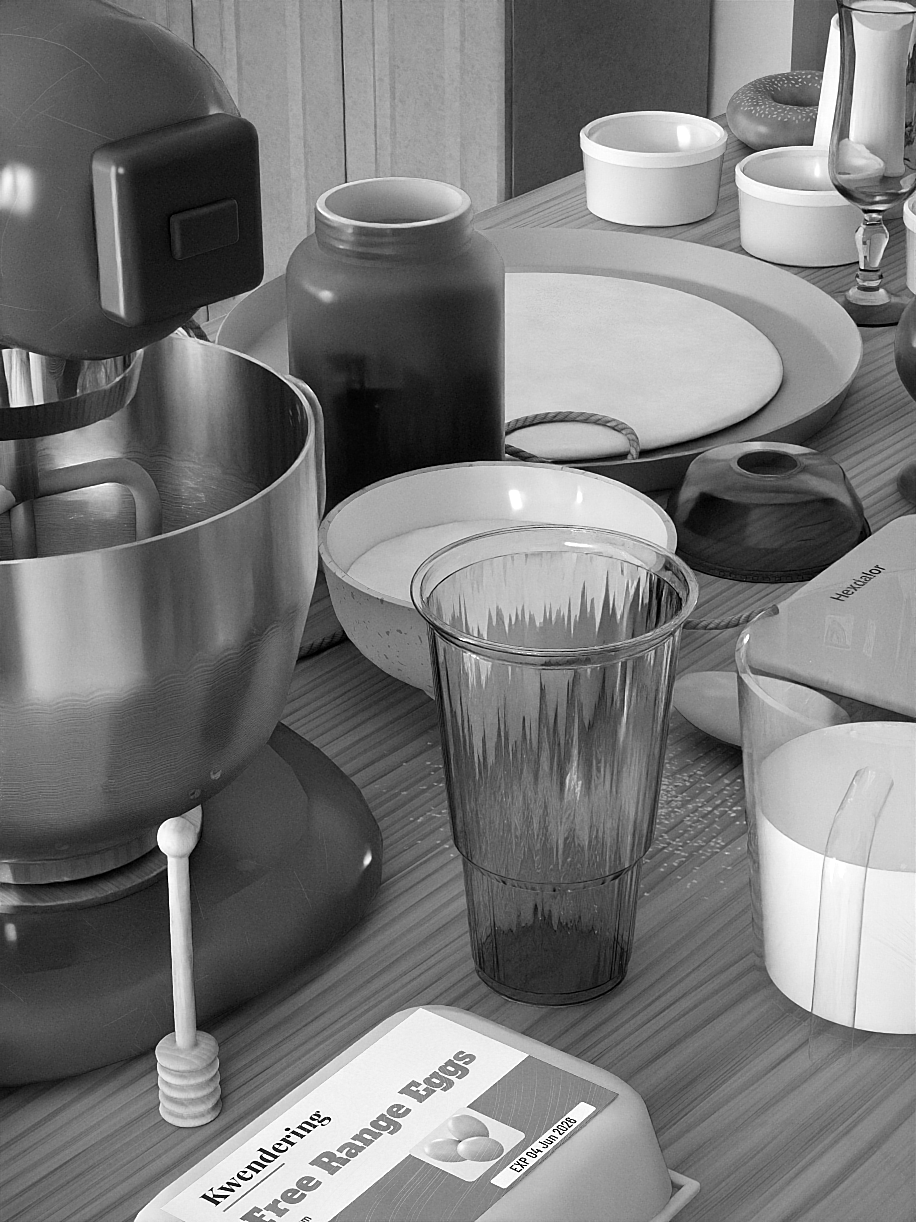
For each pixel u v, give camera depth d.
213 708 0.892
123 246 0.794
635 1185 0.789
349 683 1.162
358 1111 0.787
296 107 3.500
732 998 0.956
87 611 0.845
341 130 3.462
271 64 3.494
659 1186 0.799
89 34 0.807
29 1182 0.870
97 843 0.913
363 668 1.173
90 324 0.823
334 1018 0.948
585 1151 0.773
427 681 1.102
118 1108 0.904
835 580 1.204
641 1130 0.790
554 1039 0.936
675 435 1.365
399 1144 0.773
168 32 0.830
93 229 0.802
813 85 1.831
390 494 1.185
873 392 1.439
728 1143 0.885
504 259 1.605
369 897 0.985
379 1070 0.804
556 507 1.198
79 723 0.864
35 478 0.925
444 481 1.197
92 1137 0.890
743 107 1.794
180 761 0.896
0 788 0.876
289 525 0.895
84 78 0.799
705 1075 0.917
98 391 0.881
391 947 0.986
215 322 1.537
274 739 1.050
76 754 0.872
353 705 1.145
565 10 3.312
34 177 0.794
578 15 3.335
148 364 1.007
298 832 0.987
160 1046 0.891
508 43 3.247
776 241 1.605
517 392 1.412
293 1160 0.768
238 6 3.497
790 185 1.664
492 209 1.705
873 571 1.211
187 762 0.899
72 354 0.838
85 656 0.851
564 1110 0.787
